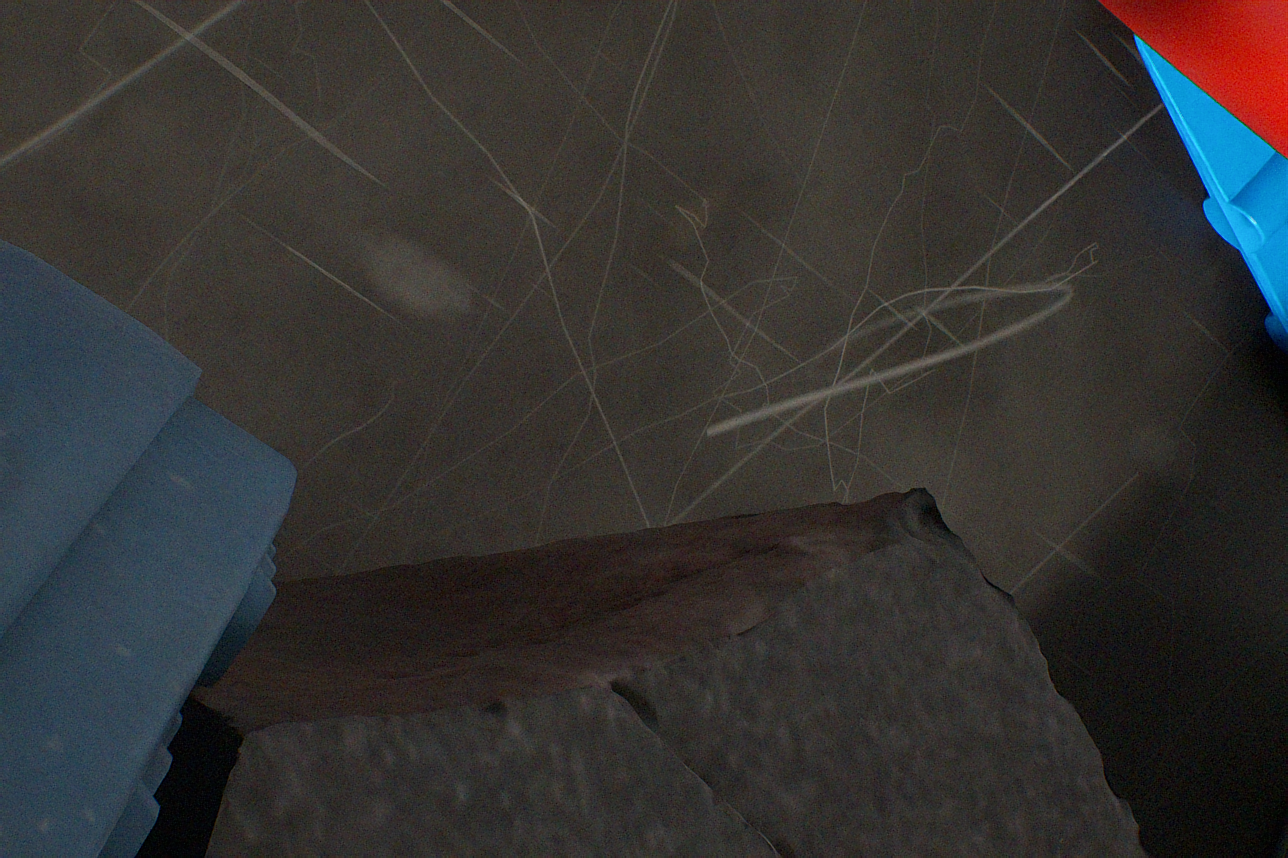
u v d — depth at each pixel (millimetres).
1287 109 141
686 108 182
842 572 77
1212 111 209
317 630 75
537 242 178
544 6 172
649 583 80
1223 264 223
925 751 78
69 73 154
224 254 164
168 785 58
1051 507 221
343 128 166
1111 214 212
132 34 155
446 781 59
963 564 82
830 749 74
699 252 187
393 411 176
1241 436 233
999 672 82
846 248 196
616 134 179
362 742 58
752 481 198
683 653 71
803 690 74
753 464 198
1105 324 217
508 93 173
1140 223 215
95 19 153
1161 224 217
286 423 171
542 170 176
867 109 192
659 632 72
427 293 174
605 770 65
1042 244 209
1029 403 214
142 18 155
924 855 77
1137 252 216
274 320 168
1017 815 81
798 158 190
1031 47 200
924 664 79
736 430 196
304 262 167
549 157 176
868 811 75
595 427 187
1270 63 137
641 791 66
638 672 69
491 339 179
